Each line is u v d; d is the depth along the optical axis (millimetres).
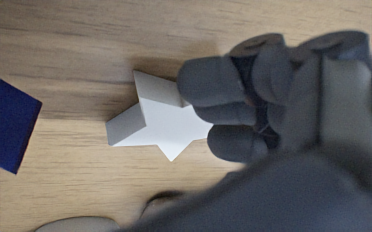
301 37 161
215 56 98
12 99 125
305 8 148
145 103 153
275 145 124
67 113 169
